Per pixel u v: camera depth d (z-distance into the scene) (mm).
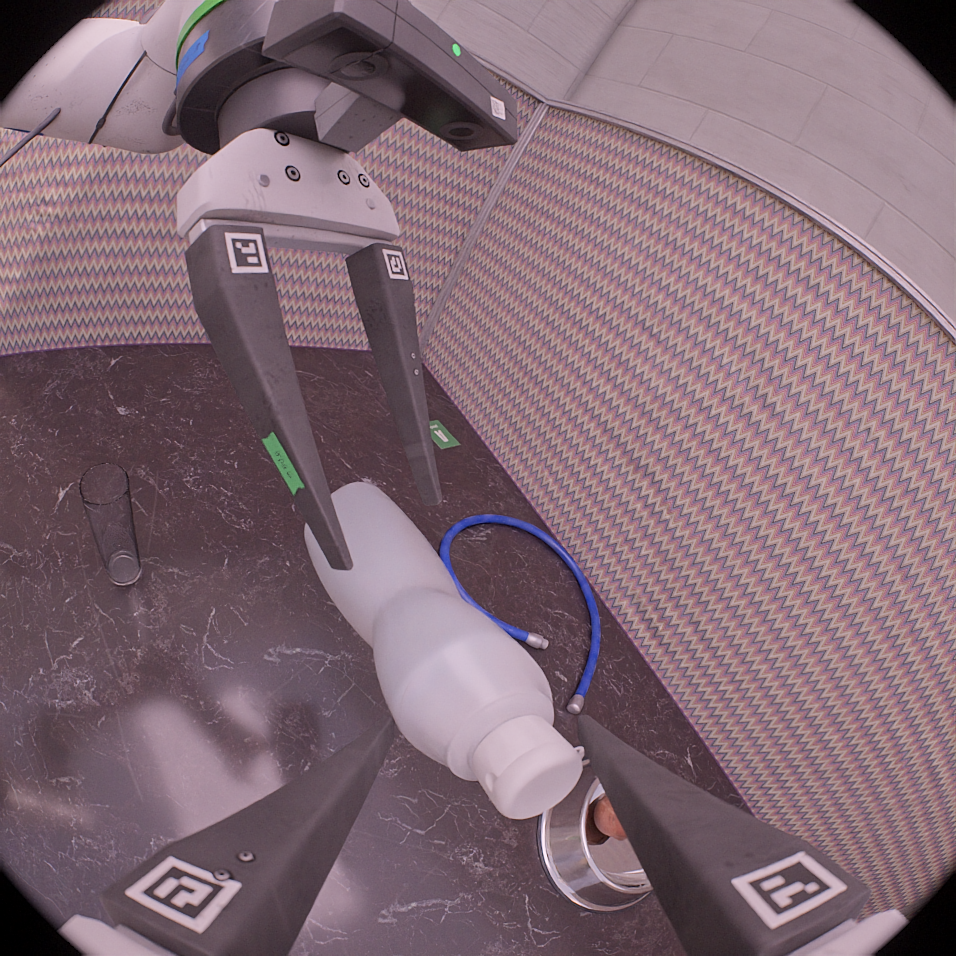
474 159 801
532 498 921
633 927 355
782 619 552
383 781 420
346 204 156
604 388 764
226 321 117
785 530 547
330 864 69
